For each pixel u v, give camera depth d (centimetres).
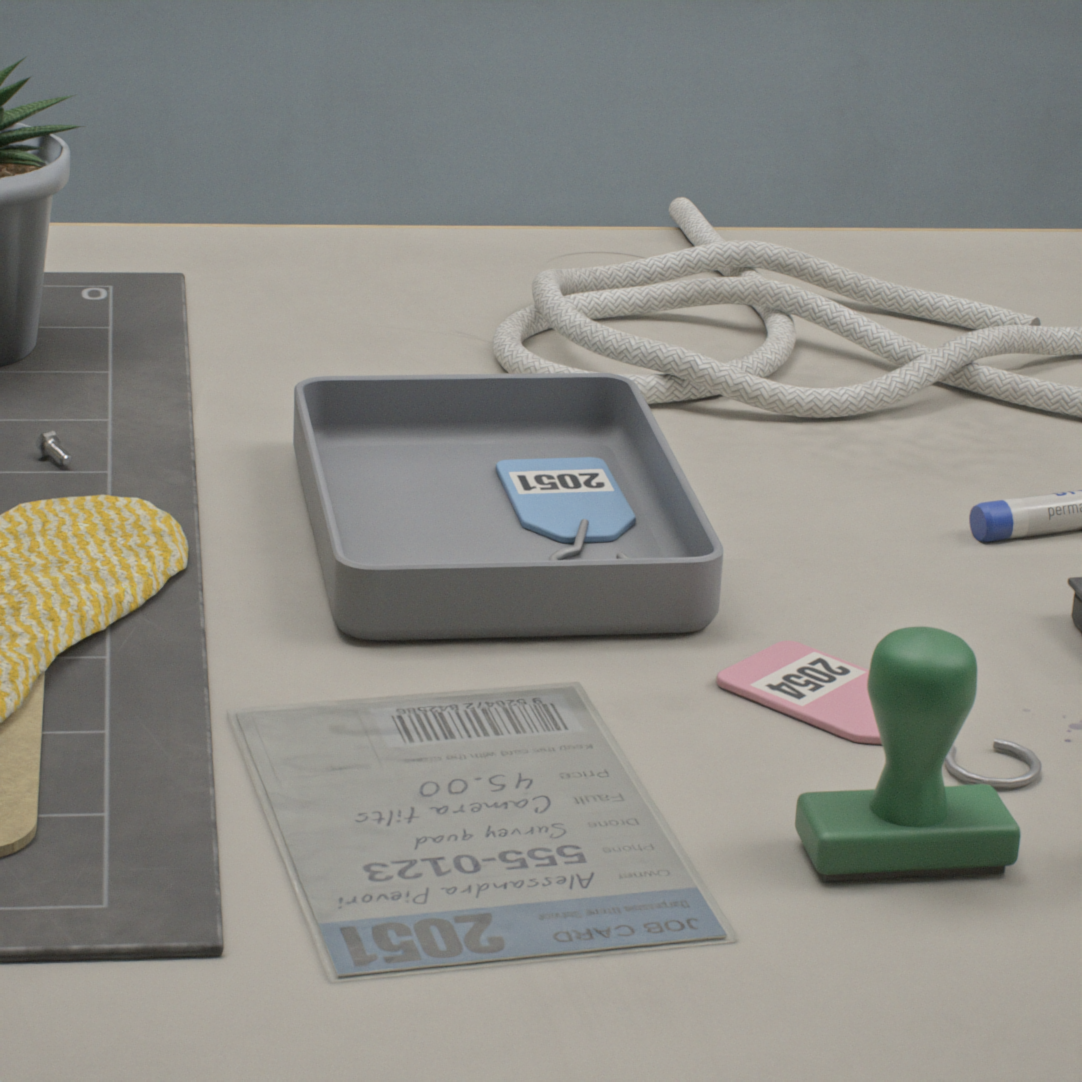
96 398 114.3
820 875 84.6
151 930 79.6
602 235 136.7
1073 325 128.3
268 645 96.5
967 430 116.5
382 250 133.3
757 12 246.8
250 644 96.5
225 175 246.7
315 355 120.8
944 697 82.2
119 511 102.5
